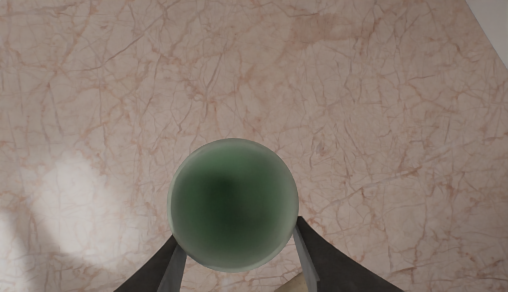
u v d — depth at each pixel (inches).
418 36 16.96
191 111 16.65
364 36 16.80
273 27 16.51
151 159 16.76
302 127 17.05
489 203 17.96
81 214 16.81
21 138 16.32
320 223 17.56
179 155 16.82
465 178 17.77
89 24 16.02
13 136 16.30
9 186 16.50
